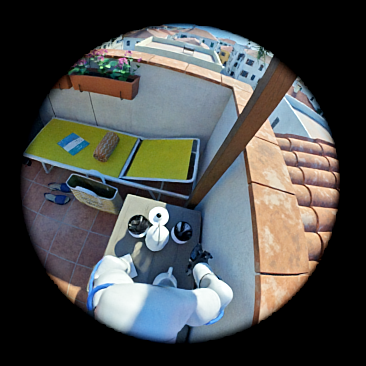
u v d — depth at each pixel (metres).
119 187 1.531
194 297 0.198
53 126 1.380
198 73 0.992
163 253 0.801
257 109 0.411
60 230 1.171
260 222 0.424
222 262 0.588
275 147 0.674
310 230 0.877
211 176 0.733
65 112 1.447
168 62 1.004
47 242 1.085
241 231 0.521
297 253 0.393
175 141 1.417
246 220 0.509
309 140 1.389
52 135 1.321
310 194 0.998
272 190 0.509
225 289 0.333
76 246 1.143
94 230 1.251
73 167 1.183
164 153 1.346
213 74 1.059
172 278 0.677
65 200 1.302
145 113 1.357
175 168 1.214
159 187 1.639
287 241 0.408
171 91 1.142
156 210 0.853
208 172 0.729
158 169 1.234
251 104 0.421
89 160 1.267
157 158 1.320
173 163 1.253
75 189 1.079
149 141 1.474
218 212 0.779
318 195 0.975
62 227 1.189
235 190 0.653
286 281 0.340
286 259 0.376
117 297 0.113
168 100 1.213
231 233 0.587
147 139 1.500
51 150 1.228
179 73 1.012
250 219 0.487
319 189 1.011
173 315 0.119
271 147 0.664
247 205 0.529
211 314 0.230
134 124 1.487
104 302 0.111
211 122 1.326
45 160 1.150
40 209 1.208
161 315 0.110
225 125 1.049
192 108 1.242
